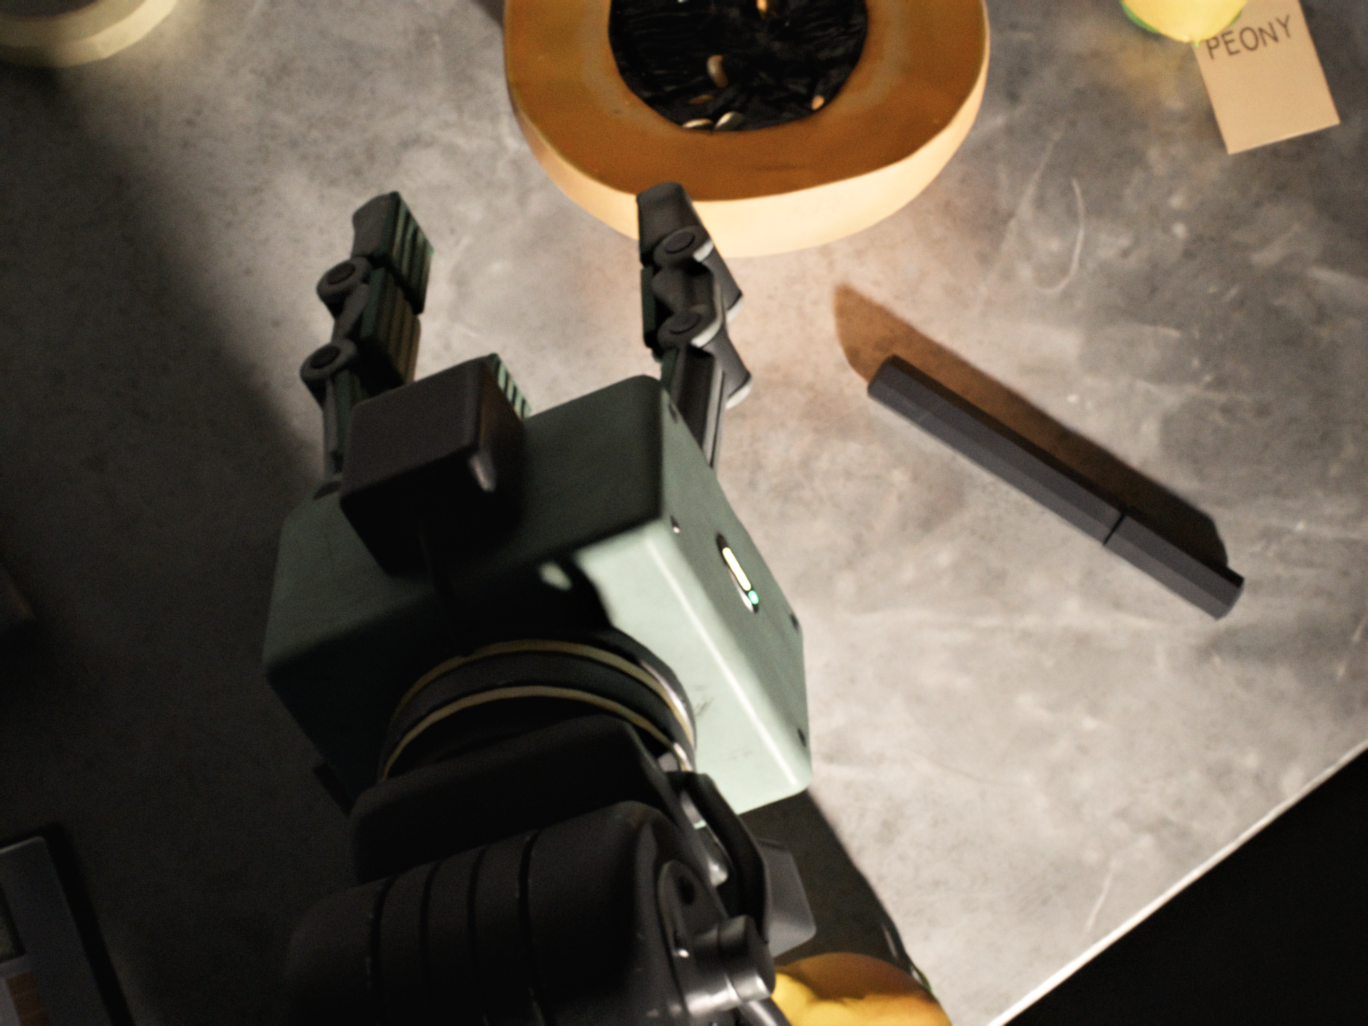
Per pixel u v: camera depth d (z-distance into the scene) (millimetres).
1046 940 938
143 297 954
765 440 953
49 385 950
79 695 939
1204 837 943
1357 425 959
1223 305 962
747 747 641
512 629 616
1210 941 1834
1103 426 957
